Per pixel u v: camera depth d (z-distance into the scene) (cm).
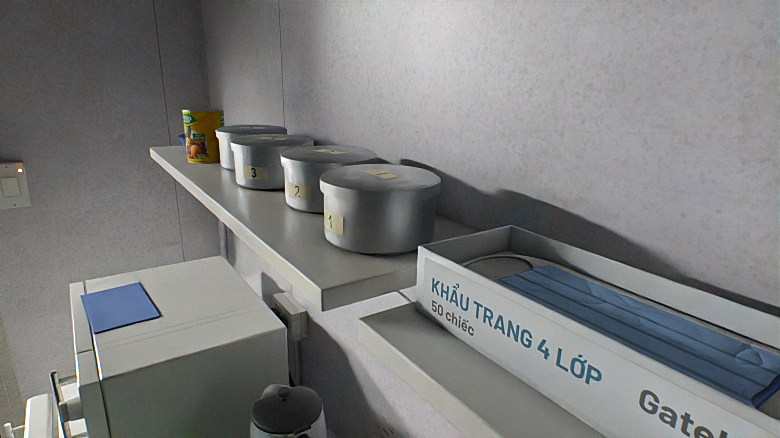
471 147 56.6
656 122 38.5
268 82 107.0
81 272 143.6
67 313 144.4
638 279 35.8
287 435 74.5
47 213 134.9
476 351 35.5
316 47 85.3
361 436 94.9
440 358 34.5
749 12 32.4
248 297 106.4
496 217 54.9
